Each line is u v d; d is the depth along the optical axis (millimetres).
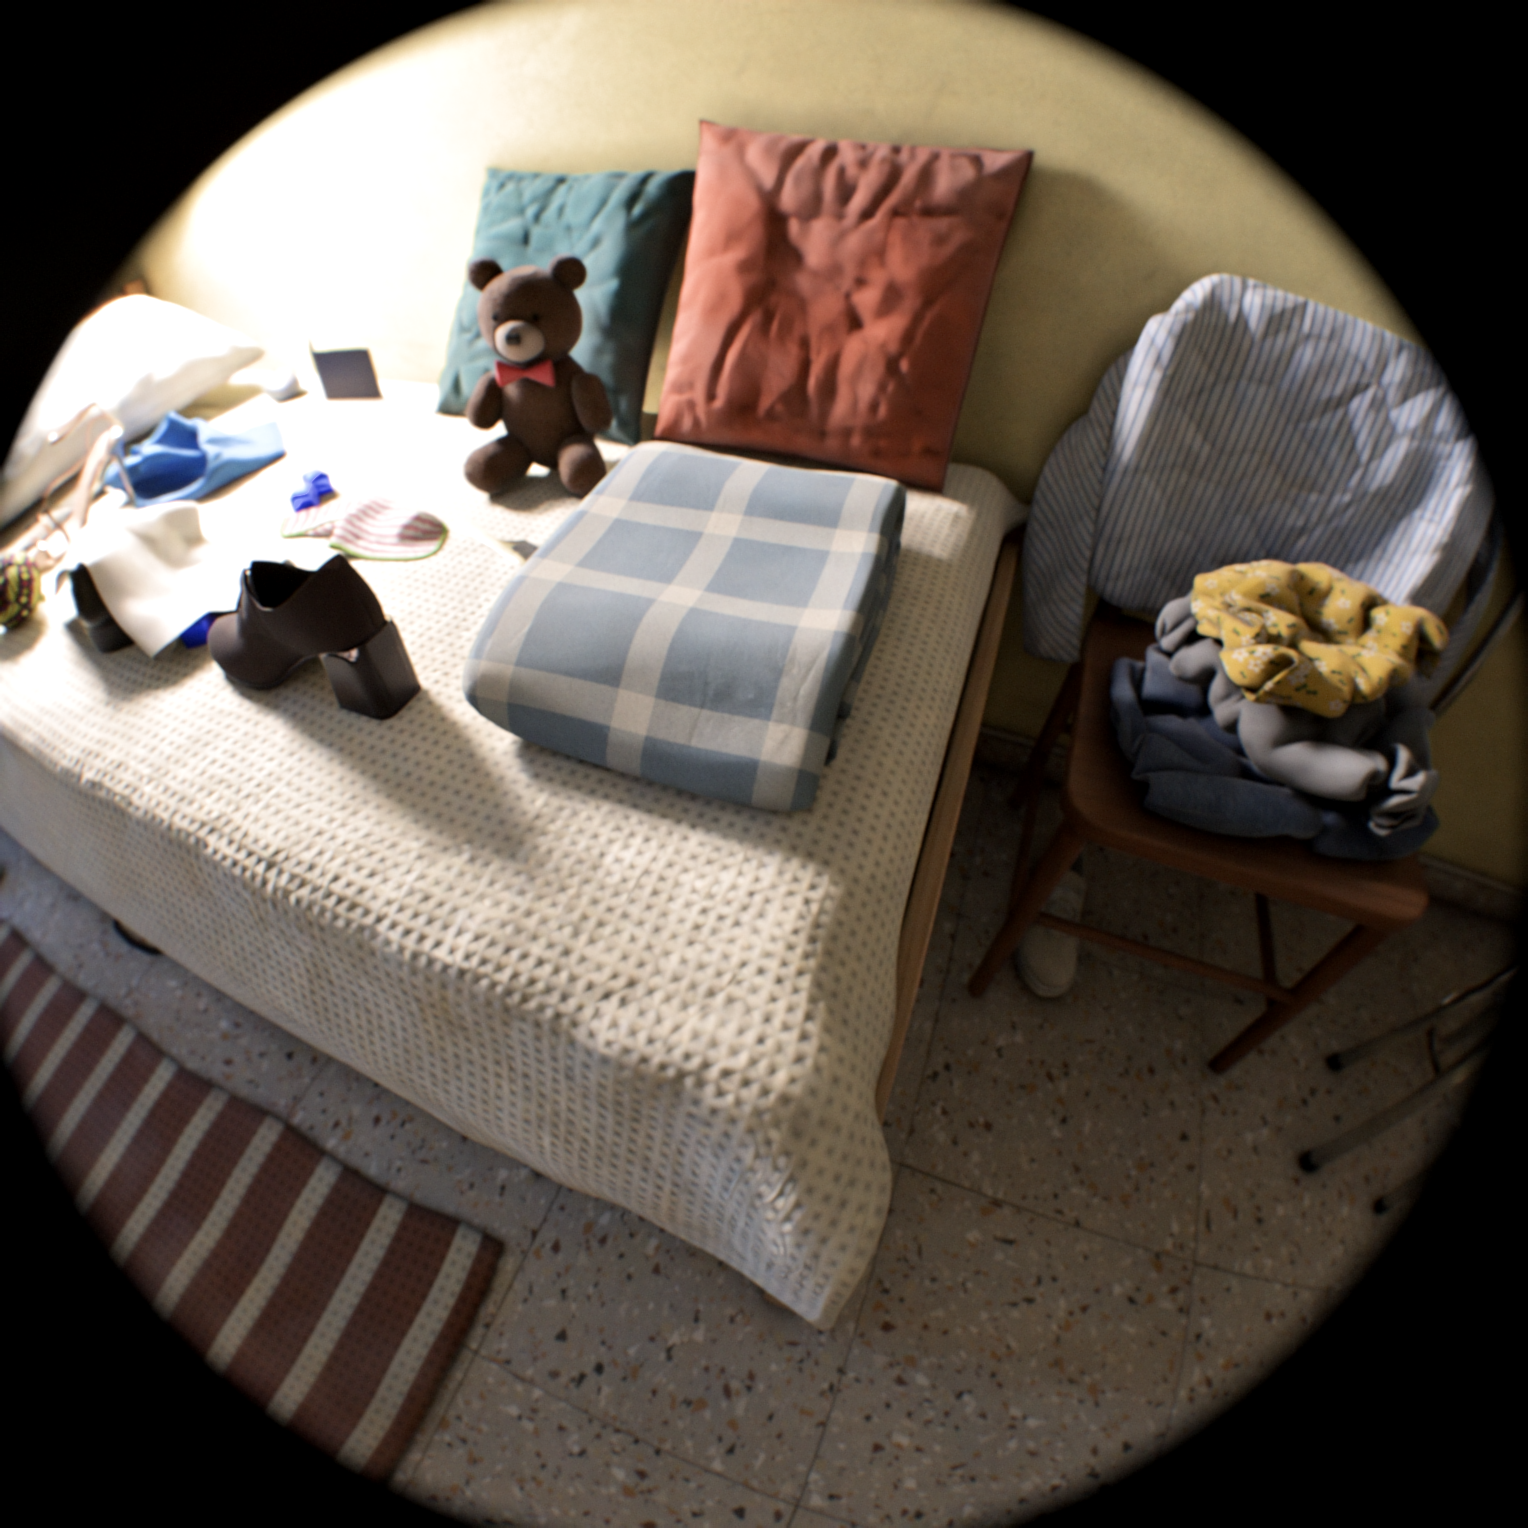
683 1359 728
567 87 810
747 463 656
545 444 815
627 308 853
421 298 1114
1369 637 607
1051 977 1005
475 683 513
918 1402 696
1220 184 641
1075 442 846
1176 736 716
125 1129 848
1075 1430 662
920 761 572
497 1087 470
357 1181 835
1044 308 815
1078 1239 808
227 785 512
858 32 668
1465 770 966
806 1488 637
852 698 529
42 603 698
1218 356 678
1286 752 617
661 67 762
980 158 705
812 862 474
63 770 543
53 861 657
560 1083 440
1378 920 621
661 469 648
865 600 528
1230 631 620
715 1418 687
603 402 778
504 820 494
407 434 966
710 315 794
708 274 781
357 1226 799
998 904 1143
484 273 703
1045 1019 1009
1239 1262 773
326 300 1177
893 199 708
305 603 486
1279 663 582
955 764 685
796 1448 666
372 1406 663
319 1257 771
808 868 470
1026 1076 952
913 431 796
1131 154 661
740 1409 694
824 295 758
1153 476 776
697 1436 674
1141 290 757
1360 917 628
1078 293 788
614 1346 735
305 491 792
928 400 773
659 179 816
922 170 704
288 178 1015
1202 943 1090
